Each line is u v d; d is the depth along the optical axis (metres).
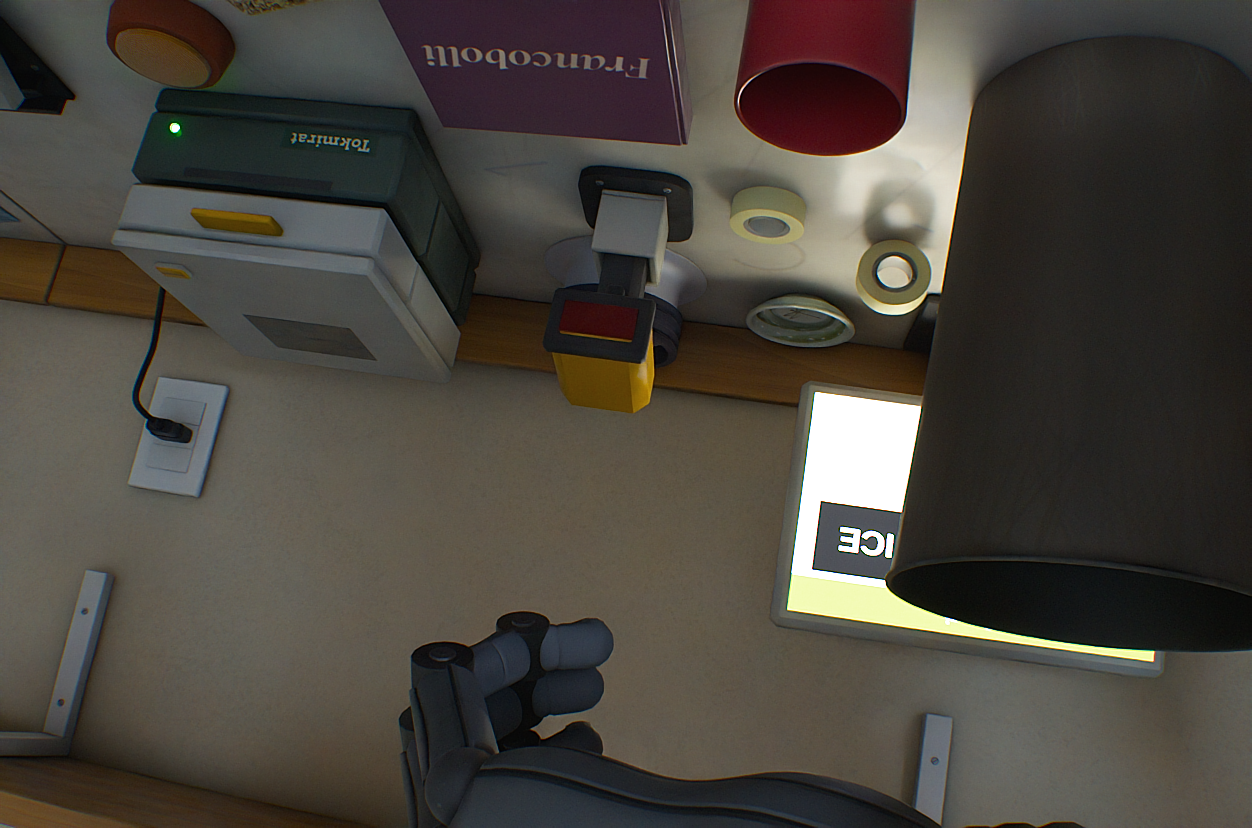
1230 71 0.538
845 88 0.541
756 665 0.963
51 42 0.724
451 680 0.205
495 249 0.957
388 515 1.026
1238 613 0.582
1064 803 0.908
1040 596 0.652
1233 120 0.525
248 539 1.029
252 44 0.693
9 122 0.856
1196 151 0.507
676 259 0.910
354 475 1.040
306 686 0.984
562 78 0.636
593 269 0.912
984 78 0.602
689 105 0.672
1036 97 0.552
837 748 0.937
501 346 1.051
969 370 0.505
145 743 0.977
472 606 0.995
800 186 0.760
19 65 0.751
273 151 0.738
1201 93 0.523
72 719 0.976
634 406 0.781
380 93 0.730
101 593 1.004
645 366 0.738
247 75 0.732
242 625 1.004
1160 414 0.447
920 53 0.591
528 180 0.820
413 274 0.795
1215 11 0.510
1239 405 0.459
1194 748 0.913
